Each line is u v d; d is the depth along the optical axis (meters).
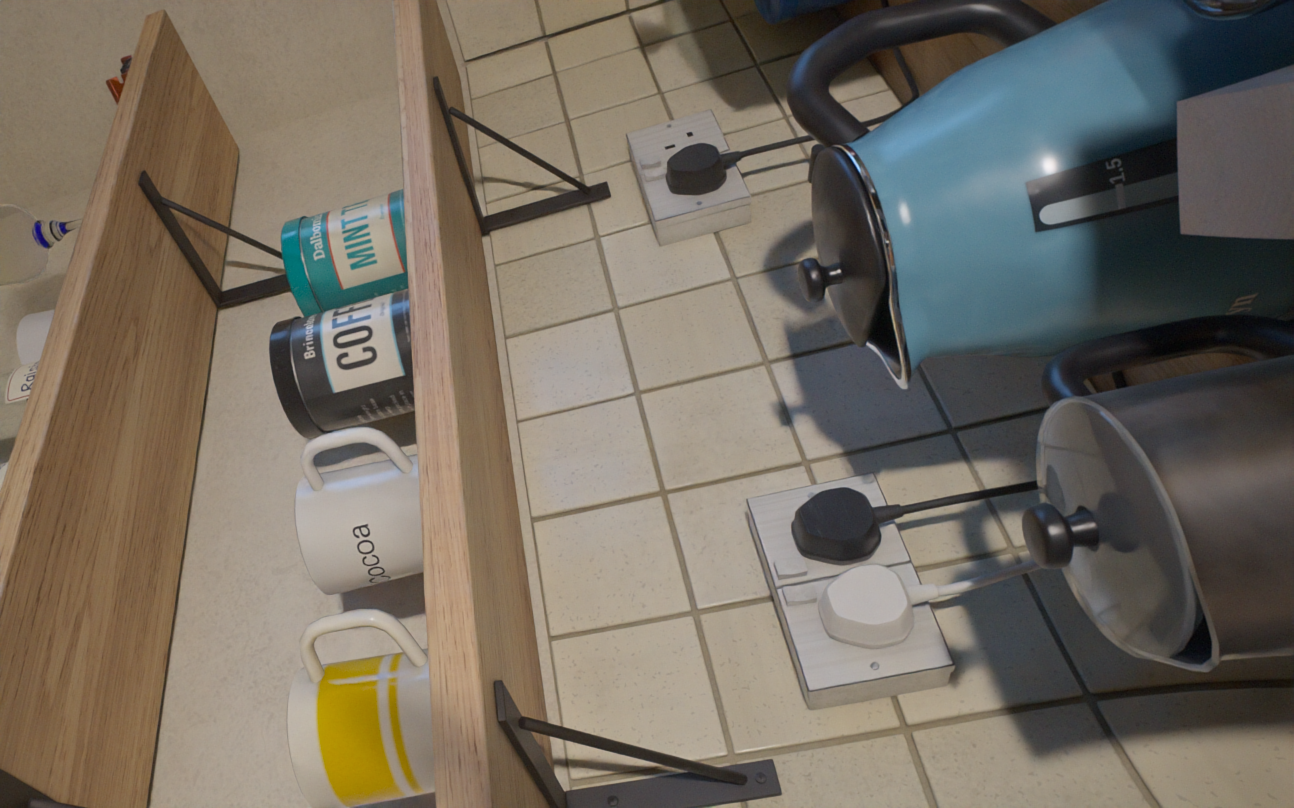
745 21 1.078
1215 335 0.397
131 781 0.691
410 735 0.508
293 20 1.170
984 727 0.559
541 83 1.131
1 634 0.593
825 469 0.700
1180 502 0.309
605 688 0.650
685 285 0.856
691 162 0.869
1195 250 0.416
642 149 0.943
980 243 0.442
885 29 0.543
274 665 0.756
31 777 0.588
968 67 0.476
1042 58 0.443
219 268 1.088
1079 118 0.420
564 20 1.171
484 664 0.481
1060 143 0.421
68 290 0.795
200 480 0.910
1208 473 0.310
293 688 0.540
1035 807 0.526
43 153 1.297
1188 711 0.534
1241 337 0.394
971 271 0.450
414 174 0.741
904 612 0.562
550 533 0.741
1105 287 0.433
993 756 0.548
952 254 0.450
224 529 0.862
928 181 0.451
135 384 0.834
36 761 0.597
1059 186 0.421
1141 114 0.411
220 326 1.049
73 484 0.707
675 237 0.888
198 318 0.998
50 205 1.346
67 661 0.651
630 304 0.866
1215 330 0.397
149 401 0.851
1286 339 0.384
